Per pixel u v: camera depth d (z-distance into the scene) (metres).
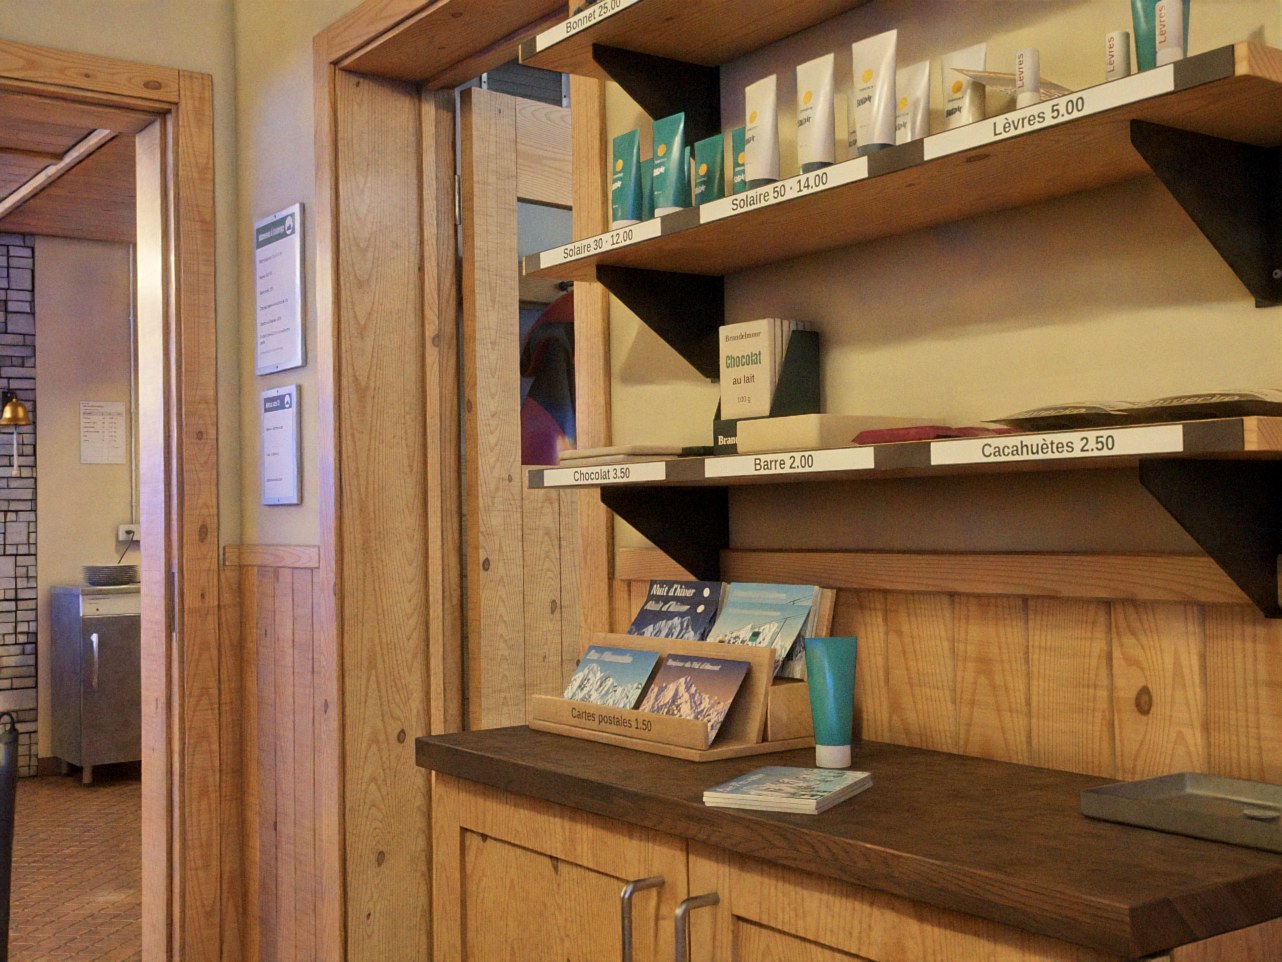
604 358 2.108
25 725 6.901
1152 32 1.235
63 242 7.073
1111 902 0.975
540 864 1.608
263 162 3.176
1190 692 1.354
